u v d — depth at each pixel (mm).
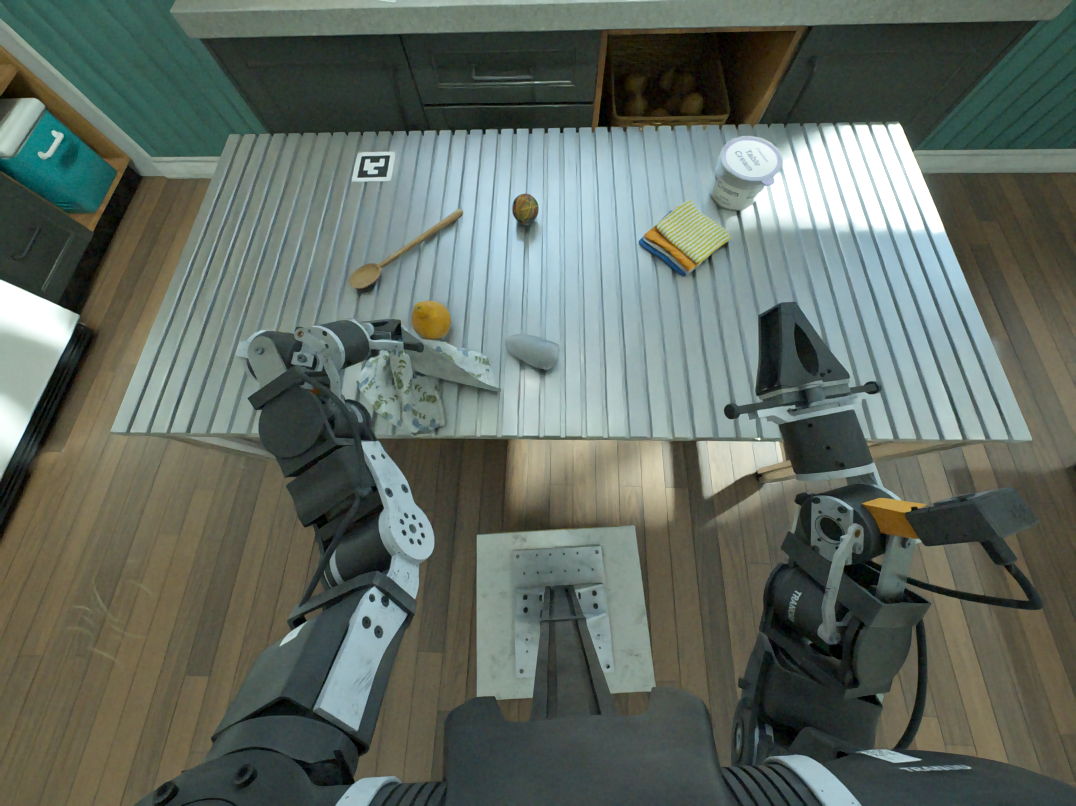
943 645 1146
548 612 555
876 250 738
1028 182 1718
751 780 153
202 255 775
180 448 1426
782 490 1309
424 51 850
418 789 160
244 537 1312
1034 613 1166
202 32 808
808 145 830
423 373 658
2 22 1306
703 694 1124
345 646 226
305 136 881
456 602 1225
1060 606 1170
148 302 1649
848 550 271
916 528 249
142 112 1590
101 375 1538
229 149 875
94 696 1170
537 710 262
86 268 1681
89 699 1168
